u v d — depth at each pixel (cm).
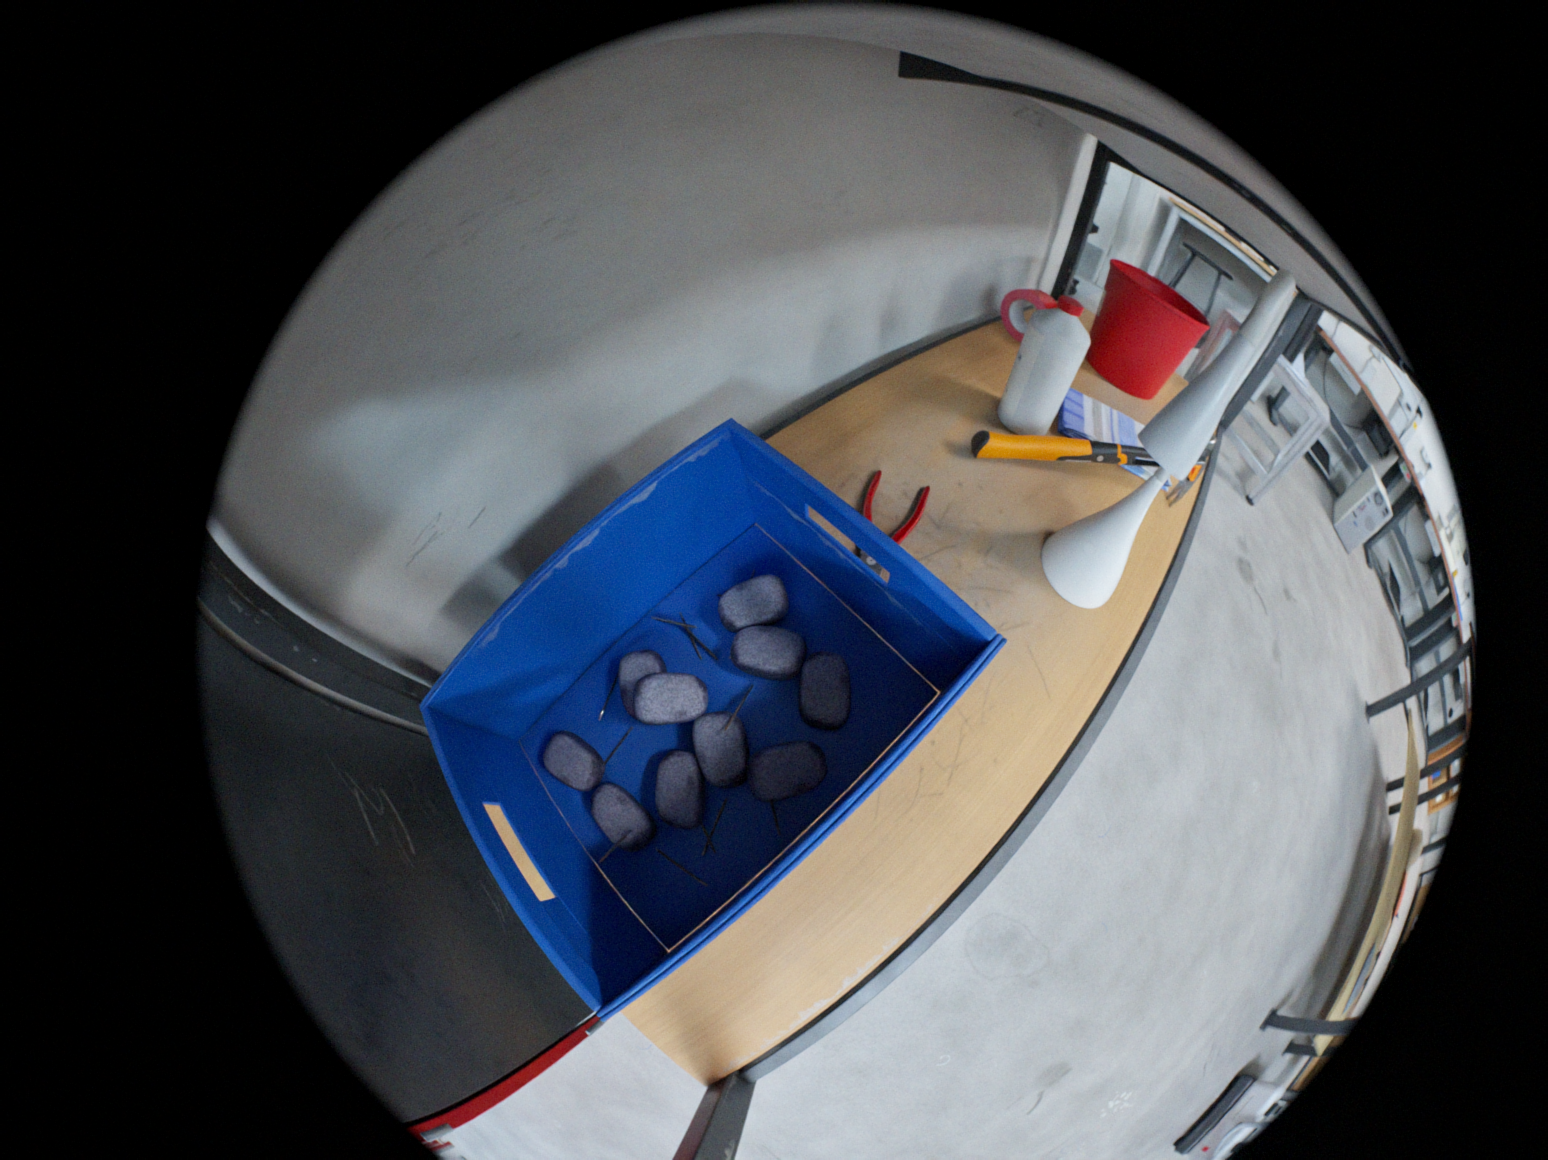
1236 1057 30.0
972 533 51.8
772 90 14.9
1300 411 109.5
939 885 38.1
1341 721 62.1
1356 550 91.7
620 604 41.4
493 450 33.6
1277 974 38.7
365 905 15.6
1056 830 58.0
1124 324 53.7
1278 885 49.1
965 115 25.2
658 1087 40.4
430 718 25.5
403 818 30.1
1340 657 69.6
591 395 39.2
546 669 38.0
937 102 21.8
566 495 46.9
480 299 19.5
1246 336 9.8
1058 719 43.9
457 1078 9.5
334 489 17.2
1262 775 59.1
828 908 37.2
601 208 20.6
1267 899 48.4
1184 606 72.2
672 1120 37.3
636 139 14.8
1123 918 52.0
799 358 59.6
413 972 15.9
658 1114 37.6
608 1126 33.9
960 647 33.9
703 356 47.0
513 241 17.1
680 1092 40.5
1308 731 61.8
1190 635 69.9
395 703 31.4
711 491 40.3
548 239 19.8
